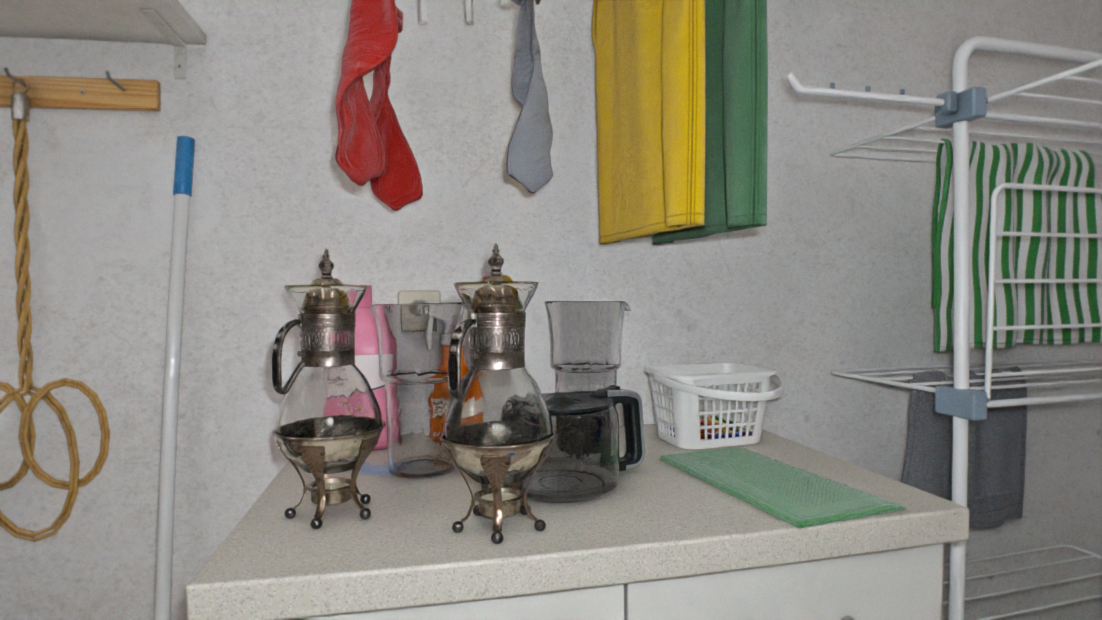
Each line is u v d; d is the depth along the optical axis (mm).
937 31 1287
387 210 1061
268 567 550
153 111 981
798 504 687
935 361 1301
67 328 961
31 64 942
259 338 1022
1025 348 1352
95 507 974
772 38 1206
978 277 1062
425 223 1075
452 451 612
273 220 1023
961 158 834
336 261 1045
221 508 1014
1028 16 1338
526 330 1116
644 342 1163
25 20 879
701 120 699
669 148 727
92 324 969
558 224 1124
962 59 830
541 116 802
